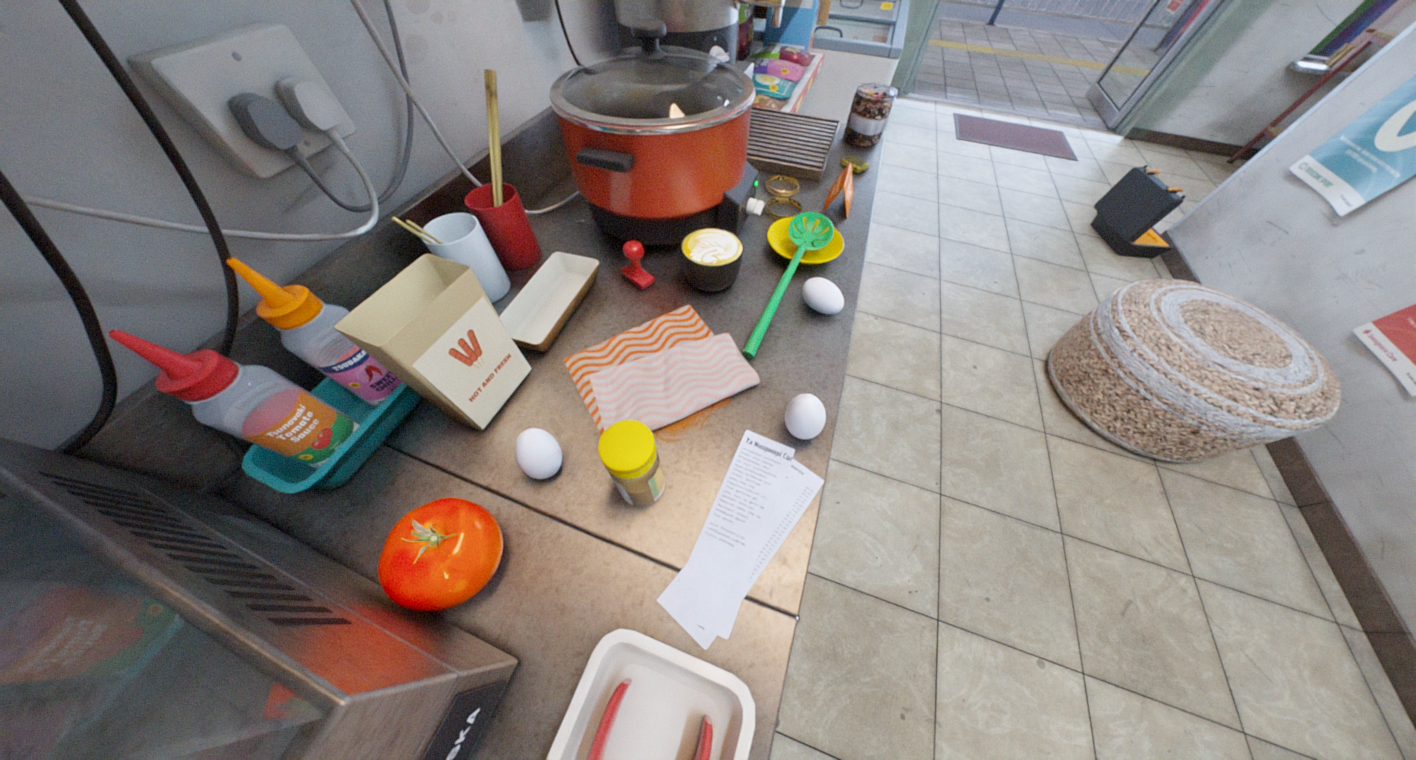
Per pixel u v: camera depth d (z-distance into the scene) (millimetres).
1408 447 1026
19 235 232
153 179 276
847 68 1383
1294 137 1523
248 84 288
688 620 301
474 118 514
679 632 297
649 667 282
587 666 266
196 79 263
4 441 221
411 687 167
